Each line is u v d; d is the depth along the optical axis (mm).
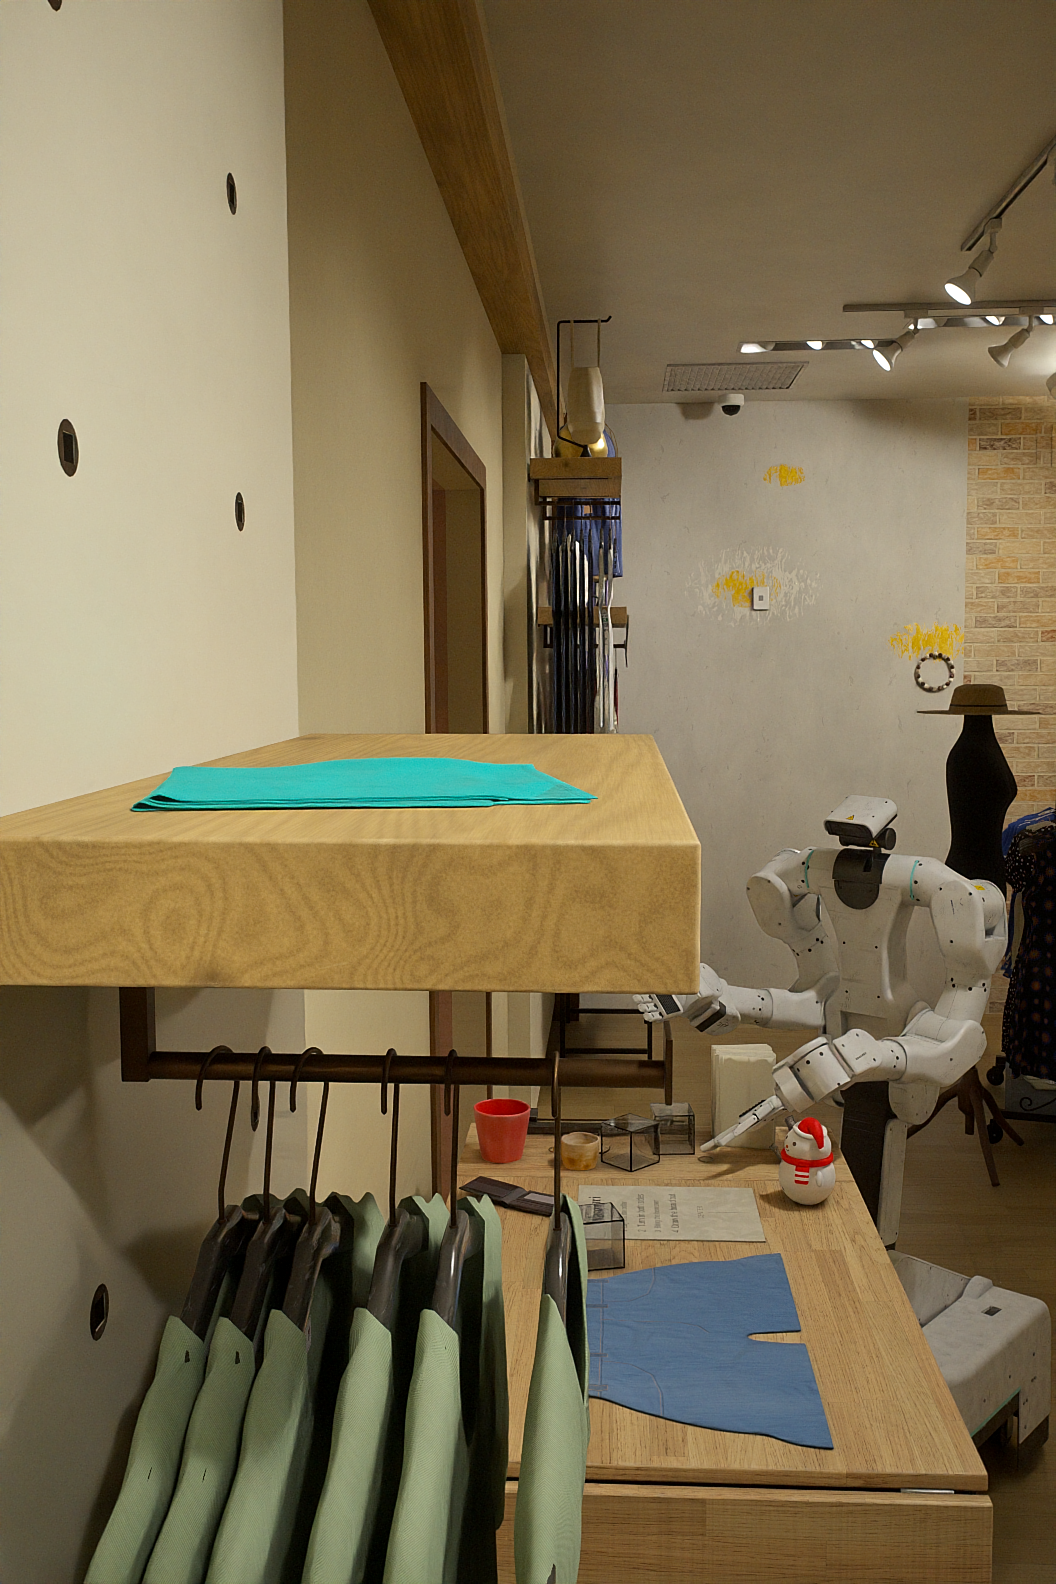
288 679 1345
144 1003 821
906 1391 1843
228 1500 671
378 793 754
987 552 7060
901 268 4624
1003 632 7090
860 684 7158
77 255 819
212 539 1092
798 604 7143
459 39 2398
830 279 4754
